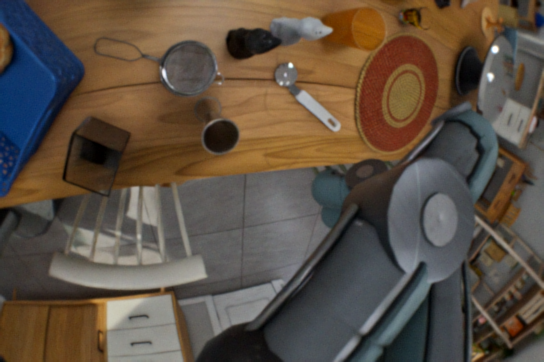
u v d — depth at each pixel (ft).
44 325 2.967
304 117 1.393
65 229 3.423
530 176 5.030
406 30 1.243
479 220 6.681
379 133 1.686
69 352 2.828
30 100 0.656
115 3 0.645
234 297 6.430
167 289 5.533
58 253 1.209
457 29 1.359
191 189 4.179
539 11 2.834
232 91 1.141
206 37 0.926
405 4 1.112
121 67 0.840
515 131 4.739
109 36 0.727
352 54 1.243
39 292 3.806
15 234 2.184
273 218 5.437
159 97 1.007
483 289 7.433
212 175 1.385
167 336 3.857
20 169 0.642
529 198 5.476
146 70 0.904
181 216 2.011
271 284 6.988
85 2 0.568
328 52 1.189
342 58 1.240
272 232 5.709
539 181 4.993
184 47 0.915
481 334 6.558
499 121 5.248
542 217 4.900
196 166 1.309
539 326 3.641
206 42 0.941
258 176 4.598
